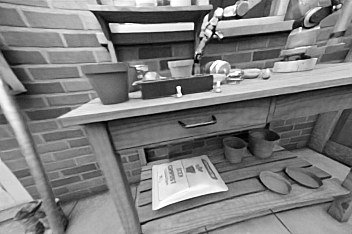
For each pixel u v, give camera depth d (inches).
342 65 24.22
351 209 29.22
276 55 36.36
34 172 21.78
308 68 23.48
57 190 37.86
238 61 34.73
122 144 14.03
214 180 28.29
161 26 30.89
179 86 14.05
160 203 25.15
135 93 18.22
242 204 25.85
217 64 21.84
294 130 48.91
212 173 30.03
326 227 29.95
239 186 29.35
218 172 33.46
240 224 30.36
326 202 34.35
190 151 42.85
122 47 28.19
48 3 24.06
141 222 24.48
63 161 35.05
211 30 24.07
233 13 23.30
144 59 29.88
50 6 24.21
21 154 32.36
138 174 41.88
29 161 21.33
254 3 23.26
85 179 38.45
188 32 28.52
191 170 30.39
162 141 14.97
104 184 40.51
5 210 40.12
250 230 29.35
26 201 41.03
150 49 29.39
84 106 13.29
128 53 28.81
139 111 11.52
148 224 23.97
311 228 29.70
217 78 18.32
